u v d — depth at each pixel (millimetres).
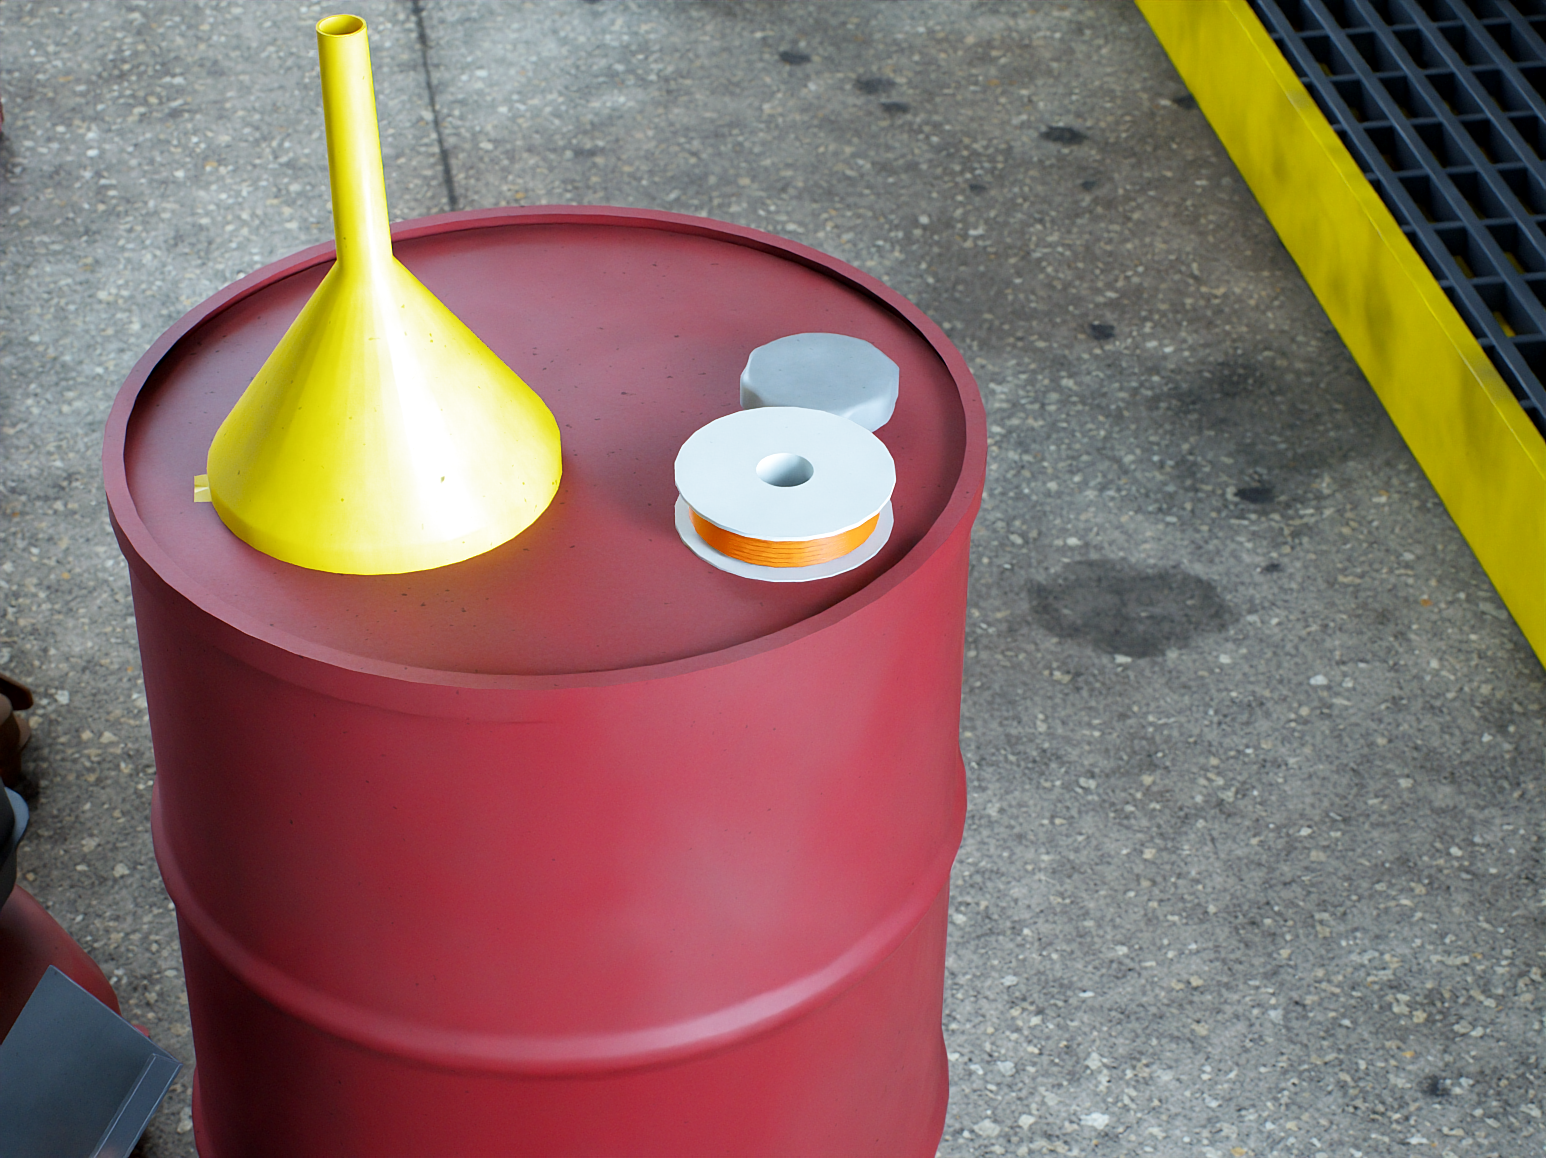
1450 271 2373
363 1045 1321
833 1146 1417
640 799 1235
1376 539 2308
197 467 1322
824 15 3018
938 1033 1512
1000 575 2265
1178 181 2754
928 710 1331
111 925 1949
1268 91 2660
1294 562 2283
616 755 1219
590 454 1332
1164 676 2170
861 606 1235
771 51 2954
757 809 1263
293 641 1212
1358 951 1943
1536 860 2015
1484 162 2516
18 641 2187
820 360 1360
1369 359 2472
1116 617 2225
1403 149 2554
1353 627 2219
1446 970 1930
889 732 1301
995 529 2313
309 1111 1376
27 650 2179
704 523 1271
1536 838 2033
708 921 1285
